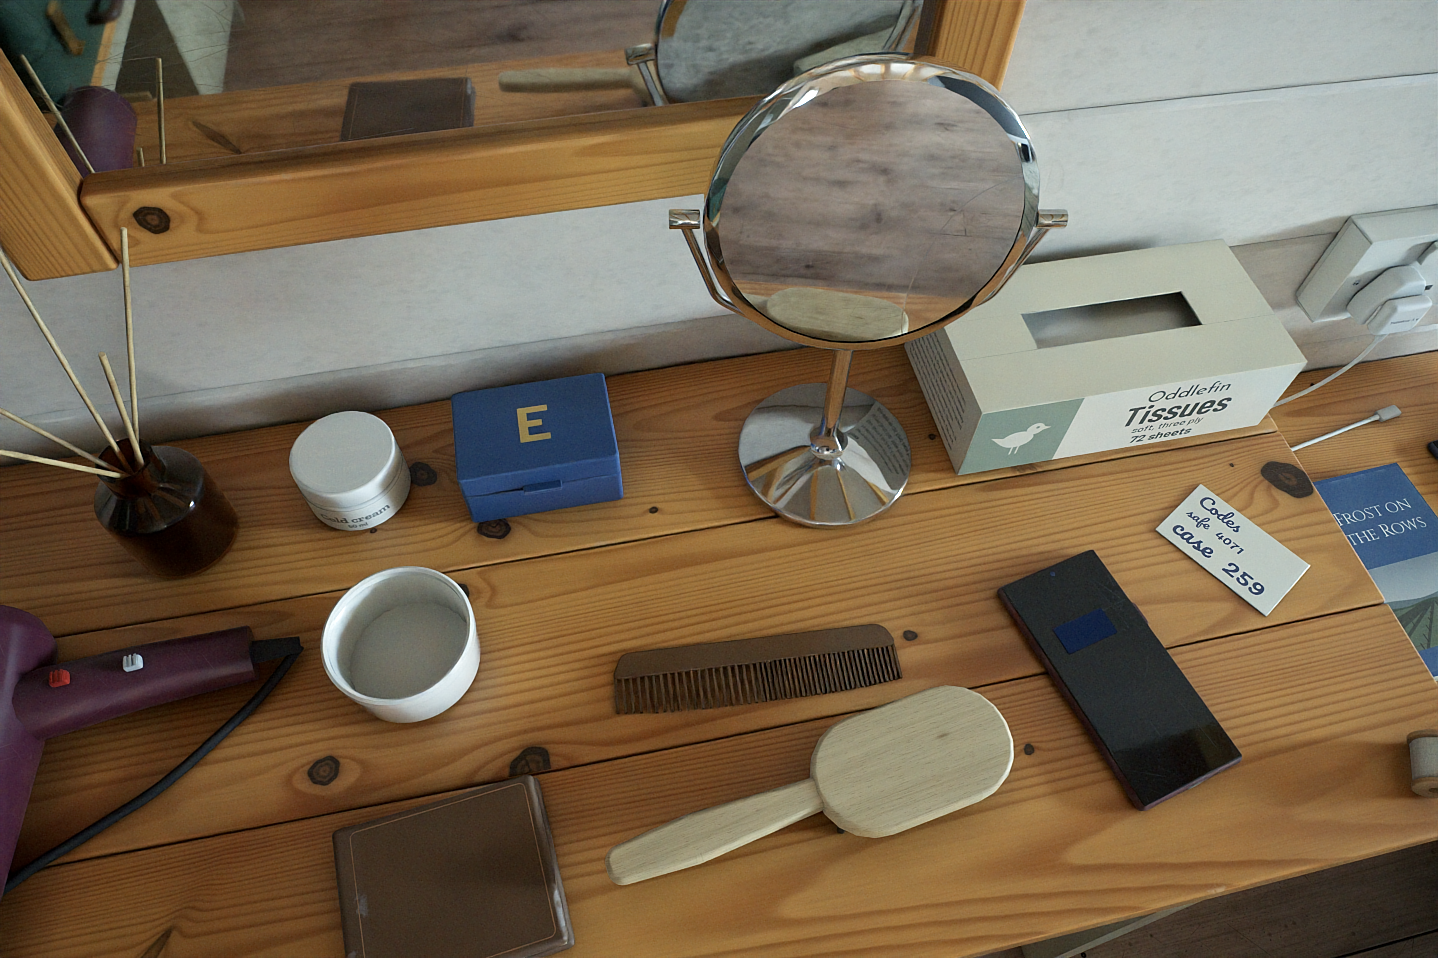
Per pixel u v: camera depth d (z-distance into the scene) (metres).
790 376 0.708
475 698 0.570
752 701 0.573
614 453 0.607
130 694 0.528
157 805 0.531
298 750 0.550
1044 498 0.656
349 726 0.559
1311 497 0.661
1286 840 0.535
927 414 0.692
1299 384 0.899
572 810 0.536
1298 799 0.548
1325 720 0.574
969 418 0.626
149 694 0.532
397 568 0.567
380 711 0.539
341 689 0.527
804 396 0.687
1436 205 0.739
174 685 0.536
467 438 0.610
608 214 0.588
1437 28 0.596
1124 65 0.573
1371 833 0.538
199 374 0.624
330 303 0.599
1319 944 1.206
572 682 0.577
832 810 0.507
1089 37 0.551
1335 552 0.638
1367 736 0.569
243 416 0.667
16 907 0.500
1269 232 0.729
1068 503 0.654
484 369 0.679
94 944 0.492
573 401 0.628
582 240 0.600
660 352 0.702
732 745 0.558
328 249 0.565
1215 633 0.604
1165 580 0.623
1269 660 0.594
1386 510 0.800
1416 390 0.899
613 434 0.615
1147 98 0.598
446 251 0.585
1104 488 0.661
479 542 0.627
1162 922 1.218
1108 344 0.639
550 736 0.559
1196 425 0.675
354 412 0.625
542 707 0.568
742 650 0.586
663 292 0.651
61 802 0.530
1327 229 0.740
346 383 0.661
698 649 0.586
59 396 0.613
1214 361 0.634
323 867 0.516
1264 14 0.562
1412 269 0.739
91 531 0.624
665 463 0.664
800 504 0.639
